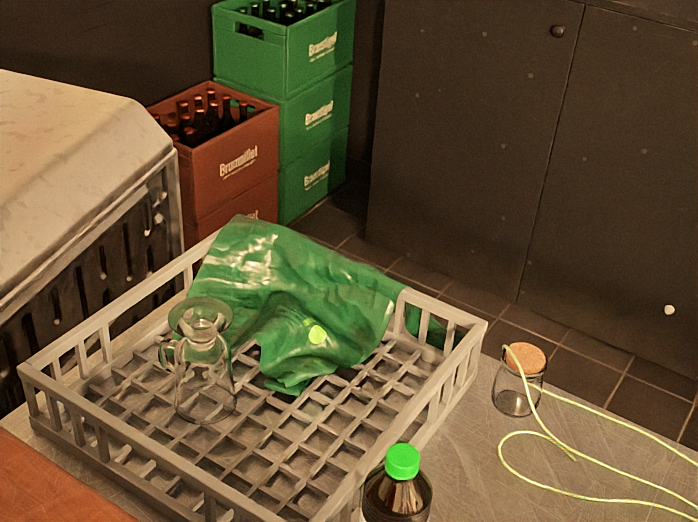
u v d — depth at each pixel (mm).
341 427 1012
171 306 1177
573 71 2191
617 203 2301
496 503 935
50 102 1505
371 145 3142
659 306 2380
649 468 989
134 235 1526
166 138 1550
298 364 1040
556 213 2425
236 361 1095
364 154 3182
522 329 2584
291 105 2699
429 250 2764
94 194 1372
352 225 2994
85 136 1416
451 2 2293
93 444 954
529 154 2382
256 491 917
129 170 1450
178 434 988
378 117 2621
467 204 2588
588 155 2281
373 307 1094
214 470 948
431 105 2489
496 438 1013
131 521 654
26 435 973
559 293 2553
